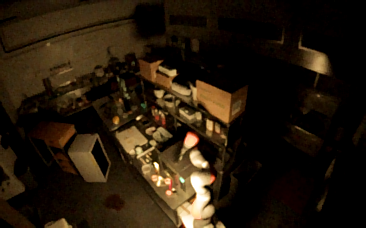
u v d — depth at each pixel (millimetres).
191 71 5390
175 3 3904
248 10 2679
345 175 1693
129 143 2743
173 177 2117
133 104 3849
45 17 3822
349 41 1698
